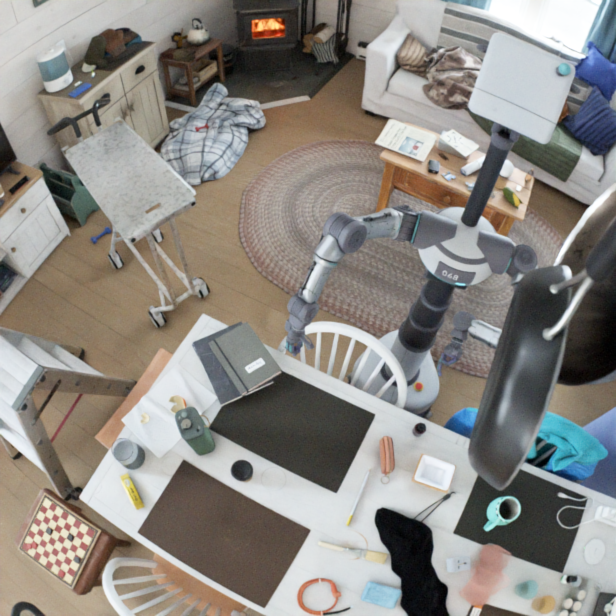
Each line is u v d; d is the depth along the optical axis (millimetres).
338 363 2366
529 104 738
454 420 1535
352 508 1292
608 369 443
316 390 1494
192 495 1292
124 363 2317
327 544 1216
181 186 1756
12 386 1432
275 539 1232
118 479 1300
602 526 1219
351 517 1269
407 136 2584
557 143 2812
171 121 3429
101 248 2720
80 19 2300
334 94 3671
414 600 1110
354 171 3124
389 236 1230
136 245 2737
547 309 345
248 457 1369
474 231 1216
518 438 333
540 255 2796
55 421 2113
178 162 3028
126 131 1962
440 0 3099
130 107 2663
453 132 2546
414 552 1192
